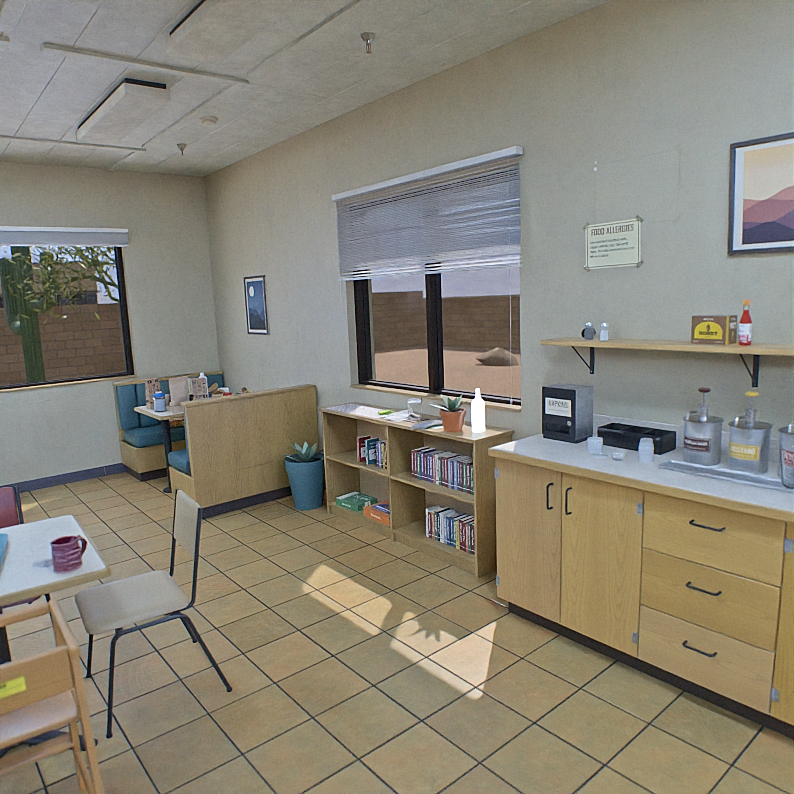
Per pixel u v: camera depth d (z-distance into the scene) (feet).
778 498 6.950
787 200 7.805
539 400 11.429
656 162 9.115
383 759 7.203
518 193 11.054
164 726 7.905
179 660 9.417
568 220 10.428
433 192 12.685
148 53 10.545
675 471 8.171
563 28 9.967
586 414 9.974
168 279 20.845
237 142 16.918
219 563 12.957
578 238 10.328
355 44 10.653
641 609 8.212
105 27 9.428
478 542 11.689
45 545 7.782
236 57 10.962
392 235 13.856
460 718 7.867
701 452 8.320
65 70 11.046
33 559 7.347
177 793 6.769
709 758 6.922
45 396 18.770
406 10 9.425
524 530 9.642
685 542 7.608
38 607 6.256
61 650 5.459
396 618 10.447
